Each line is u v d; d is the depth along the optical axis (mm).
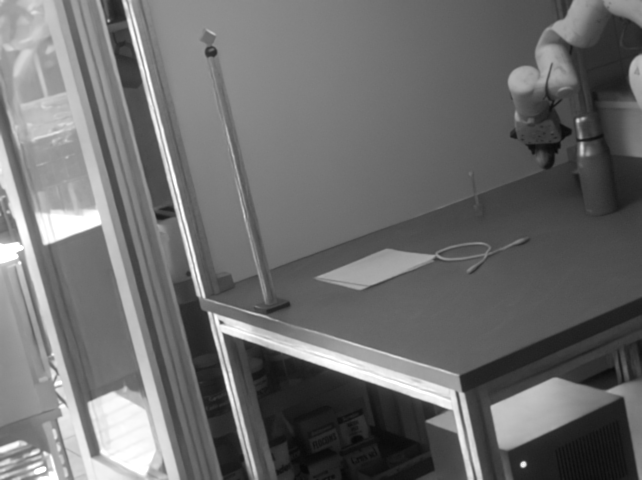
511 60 3967
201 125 3539
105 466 3867
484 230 3588
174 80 3494
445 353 2806
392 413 4562
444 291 3184
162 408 3410
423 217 3839
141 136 4057
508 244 3426
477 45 3908
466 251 3446
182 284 3704
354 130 3748
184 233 3529
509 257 3323
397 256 3517
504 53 3953
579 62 4029
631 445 3516
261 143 3622
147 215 3323
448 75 3872
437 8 3836
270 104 3624
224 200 3588
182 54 3498
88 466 3984
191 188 3498
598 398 3512
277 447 4057
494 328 2882
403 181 3835
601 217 3474
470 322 2948
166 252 3761
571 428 3420
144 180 3290
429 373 2763
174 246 3755
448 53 3866
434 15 3833
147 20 3403
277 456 4042
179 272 3768
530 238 3434
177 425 3432
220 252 3596
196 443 3452
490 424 2736
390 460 4133
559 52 3406
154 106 3459
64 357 3885
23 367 4241
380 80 3772
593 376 4935
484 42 3918
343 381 3970
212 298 3531
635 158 3954
